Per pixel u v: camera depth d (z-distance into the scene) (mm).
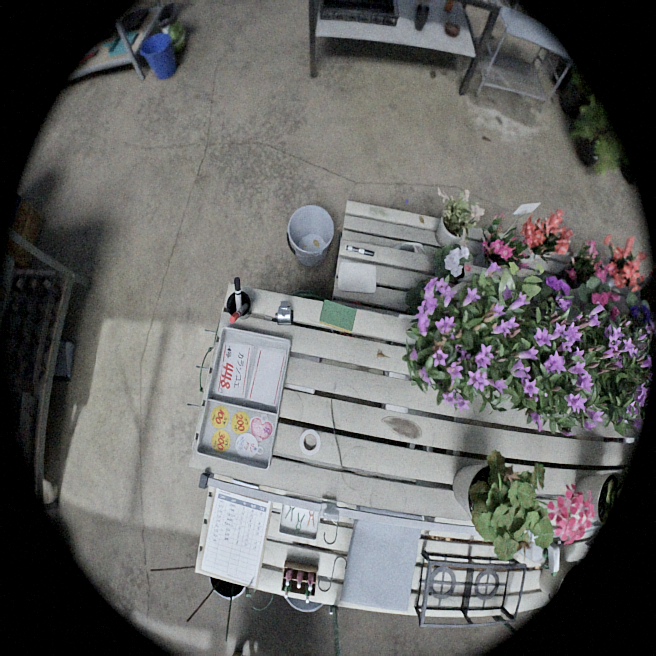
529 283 1004
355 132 2054
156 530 1418
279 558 960
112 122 2061
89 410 1551
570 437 1580
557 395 634
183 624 1301
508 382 648
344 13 1937
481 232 1540
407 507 810
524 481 603
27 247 1221
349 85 2171
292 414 865
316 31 1877
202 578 1370
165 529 1422
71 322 1672
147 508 1443
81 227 1832
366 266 1175
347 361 906
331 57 2248
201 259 1790
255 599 1356
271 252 1813
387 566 958
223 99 2113
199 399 1591
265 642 1301
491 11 1580
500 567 878
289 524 986
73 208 1868
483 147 2064
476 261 1447
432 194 1945
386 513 990
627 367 653
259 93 2132
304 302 949
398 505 811
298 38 2304
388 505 811
